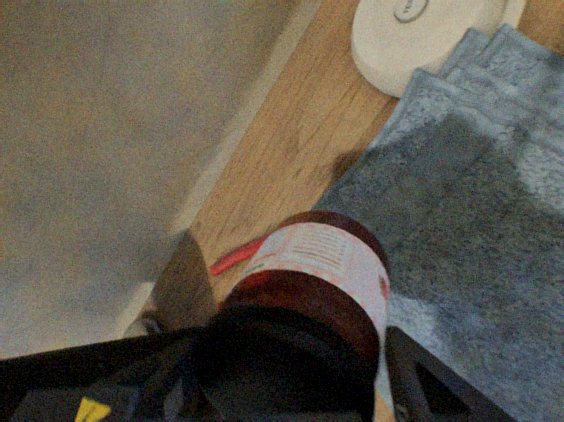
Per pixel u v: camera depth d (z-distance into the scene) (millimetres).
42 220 331
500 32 216
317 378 107
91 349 290
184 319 418
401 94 269
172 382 113
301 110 345
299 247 141
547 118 209
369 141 295
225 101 366
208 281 400
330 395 108
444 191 237
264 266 135
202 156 393
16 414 90
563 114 205
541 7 229
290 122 352
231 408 130
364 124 300
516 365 201
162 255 455
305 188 330
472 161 228
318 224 156
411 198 250
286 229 160
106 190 350
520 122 214
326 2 342
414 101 250
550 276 196
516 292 205
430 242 239
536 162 207
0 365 245
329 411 112
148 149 349
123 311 479
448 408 112
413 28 244
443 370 114
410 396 108
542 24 227
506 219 213
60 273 380
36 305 388
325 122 325
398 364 118
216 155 403
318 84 336
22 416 89
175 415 113
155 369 121
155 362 121
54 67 262
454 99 233
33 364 254
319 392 110
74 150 308
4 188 294
